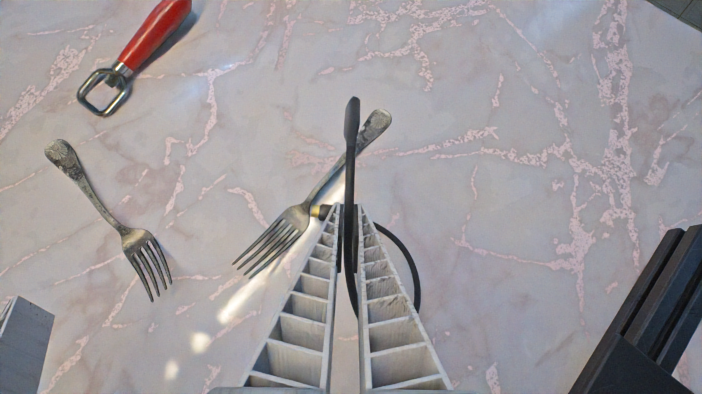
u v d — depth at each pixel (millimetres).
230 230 270
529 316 252
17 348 150
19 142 292
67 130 296
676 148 294
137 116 301
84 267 261
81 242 267
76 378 238
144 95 307
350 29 331
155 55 320
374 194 280
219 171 285
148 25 299
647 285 247
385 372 89
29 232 269
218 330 248
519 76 315
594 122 301
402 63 319
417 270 262
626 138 297
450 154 291
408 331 100
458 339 247
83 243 266
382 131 296
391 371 89
